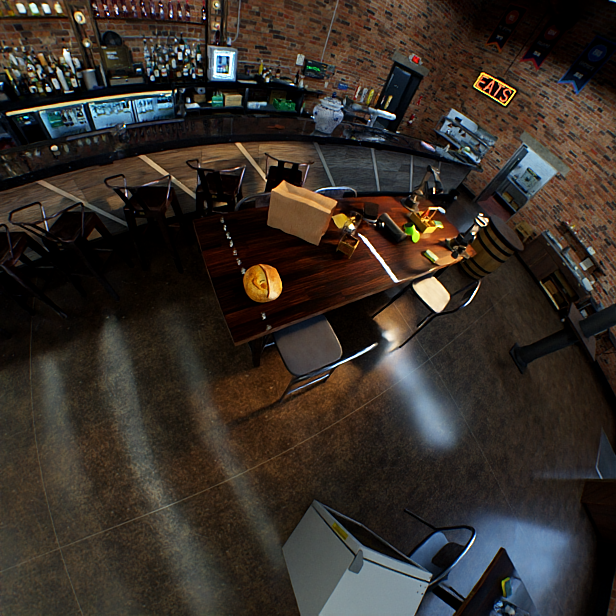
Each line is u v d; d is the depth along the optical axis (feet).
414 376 7.244
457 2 8.464
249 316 3.462
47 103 4.934
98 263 5.722
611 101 6.657
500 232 8.457
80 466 3.436
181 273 6.601
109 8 4.278
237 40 7.866
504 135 13.146
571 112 8.671
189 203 7.108
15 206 3.397
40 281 4.867
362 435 5.899
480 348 8.825
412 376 7.223
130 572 2.756
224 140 5.220
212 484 4.338
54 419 3.631
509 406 7.834
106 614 2.149
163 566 3.058
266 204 4.953
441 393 7.220
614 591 3.896
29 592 1.797
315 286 4.074
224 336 6.152
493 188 17.403
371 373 6.878
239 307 3.483
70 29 4.112
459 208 15.600
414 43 10.944
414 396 6.895
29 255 4.533
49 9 3.131
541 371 9.626
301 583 2.542
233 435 5.039
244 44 8.199
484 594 2.407
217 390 5.436
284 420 5.569
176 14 5.647
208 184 5.491
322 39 9.371
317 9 7.670
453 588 4.051
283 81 9.595
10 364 3.631
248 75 8.903
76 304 5.063
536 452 7.112
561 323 13.221
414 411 6.645
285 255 4.225
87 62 5.303
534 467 6.732
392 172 10.812
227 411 5.270
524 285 13.383
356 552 2.357
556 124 9.774
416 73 13.396
